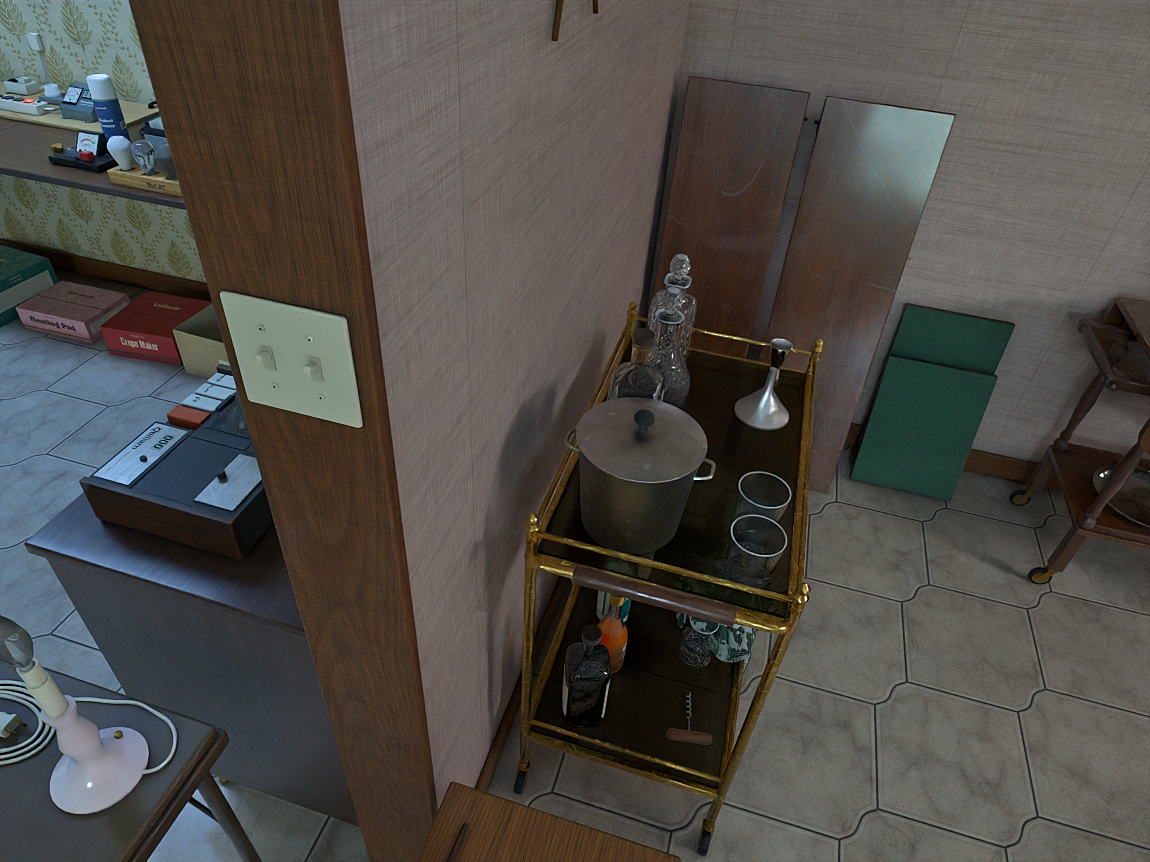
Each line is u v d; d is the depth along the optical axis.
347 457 0.698
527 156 0.927
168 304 2.747
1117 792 1.642
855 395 2.162
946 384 2.217
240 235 0.576
